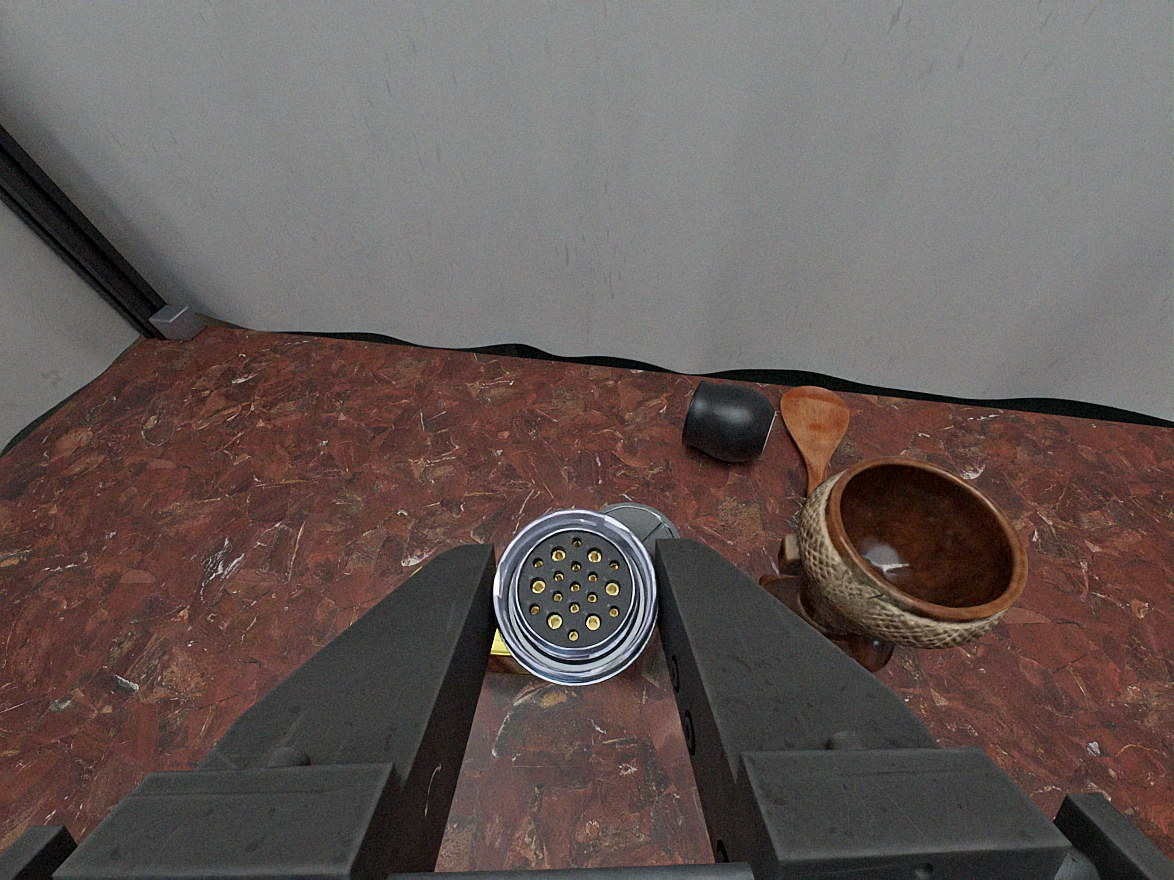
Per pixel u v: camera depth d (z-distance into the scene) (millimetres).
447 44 340
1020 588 164
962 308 404
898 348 453
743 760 59
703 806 81
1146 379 426
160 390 565
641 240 423
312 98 375
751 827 57
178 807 55
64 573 413
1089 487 404
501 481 448
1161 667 314
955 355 442
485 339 570
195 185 469
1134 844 53
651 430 476
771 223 386
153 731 328
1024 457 428
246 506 448
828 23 282
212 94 398
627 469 448
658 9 292
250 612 380
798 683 79
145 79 393
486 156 400
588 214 413
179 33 363
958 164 327
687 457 452
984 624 166
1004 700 309
